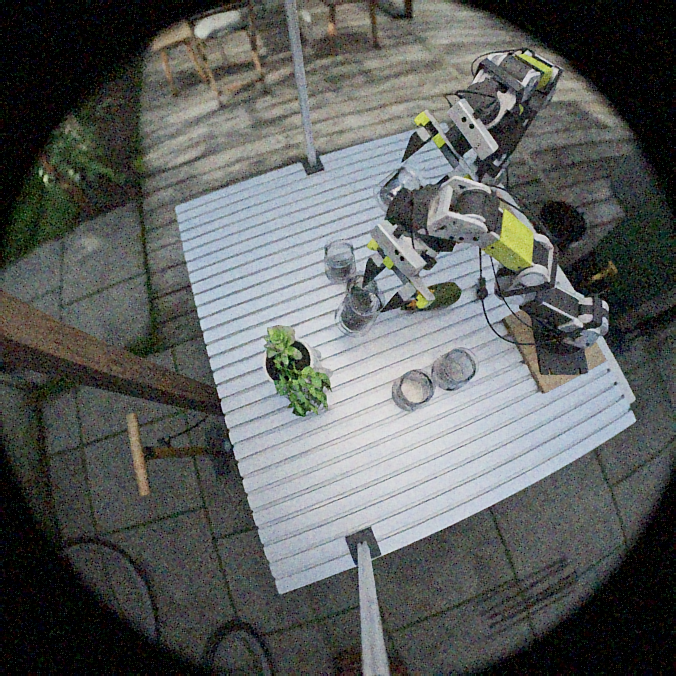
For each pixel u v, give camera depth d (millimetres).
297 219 882
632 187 1631
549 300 579
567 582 1167
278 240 870
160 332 1592
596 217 1743
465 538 1255
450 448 692
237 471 1372
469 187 460
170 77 2076
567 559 1187
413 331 768
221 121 2092
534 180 1839
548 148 1928
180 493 1345
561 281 802
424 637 1134
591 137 1976
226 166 1936
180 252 1741
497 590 1180
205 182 1901
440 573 1216
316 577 609
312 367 582
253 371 761
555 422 688
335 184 917
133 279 1698
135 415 877
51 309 1663
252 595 1208
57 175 1486
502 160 680
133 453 832
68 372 500
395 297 577
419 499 651
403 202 475
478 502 644
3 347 362
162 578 1229
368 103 2087
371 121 2025
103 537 1282
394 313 784
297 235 865
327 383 595
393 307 589
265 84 2122
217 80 2263
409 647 1123
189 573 1238
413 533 630
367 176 924
